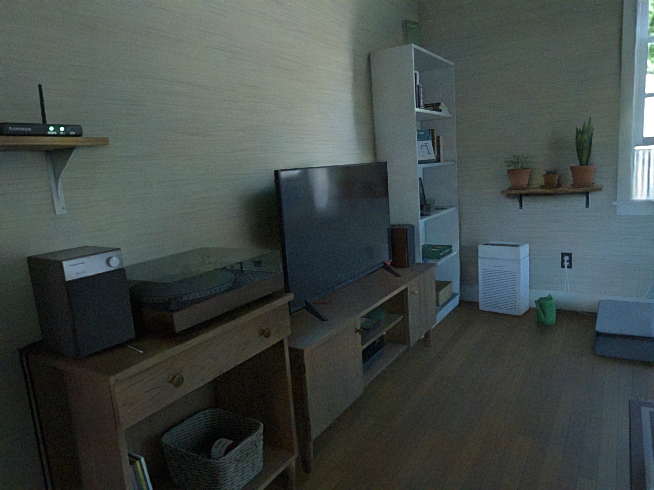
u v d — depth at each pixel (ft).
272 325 4.777
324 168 6.620
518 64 10.521
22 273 4.062
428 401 7.267
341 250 7.089
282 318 4.916
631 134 9.598
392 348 8.039
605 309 9.346
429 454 5.966
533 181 10.803
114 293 3.713
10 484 4.030
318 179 6.498
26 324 4.101
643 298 9.863
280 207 5.833
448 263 11.861
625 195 9.849
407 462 5.842
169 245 5.376
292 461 5.304
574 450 5.828
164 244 5.316
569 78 10.046
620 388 7.220
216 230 5.993
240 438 5.286
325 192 6.660
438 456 5.913
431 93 11.296
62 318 3.538
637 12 9.226
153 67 5.125
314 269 6.478
